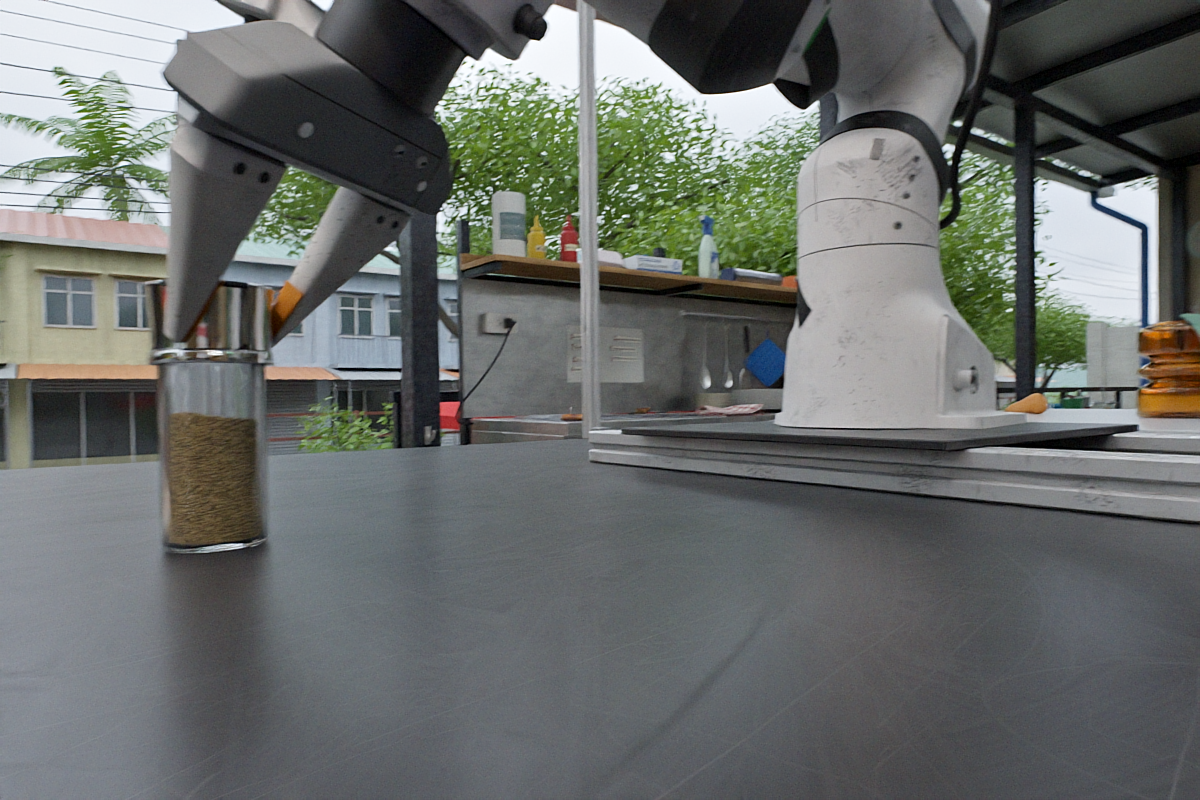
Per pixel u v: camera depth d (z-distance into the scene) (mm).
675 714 152
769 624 210
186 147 258
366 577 272
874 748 136
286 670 179
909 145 578
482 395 2711
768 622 212
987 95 4893
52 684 172
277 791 124
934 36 595
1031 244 5137
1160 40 4527
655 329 3194
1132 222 7239
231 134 264
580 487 534
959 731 142
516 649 192
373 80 287
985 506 421
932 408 564
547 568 283
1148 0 4230
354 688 168
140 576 278
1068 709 152
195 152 257
